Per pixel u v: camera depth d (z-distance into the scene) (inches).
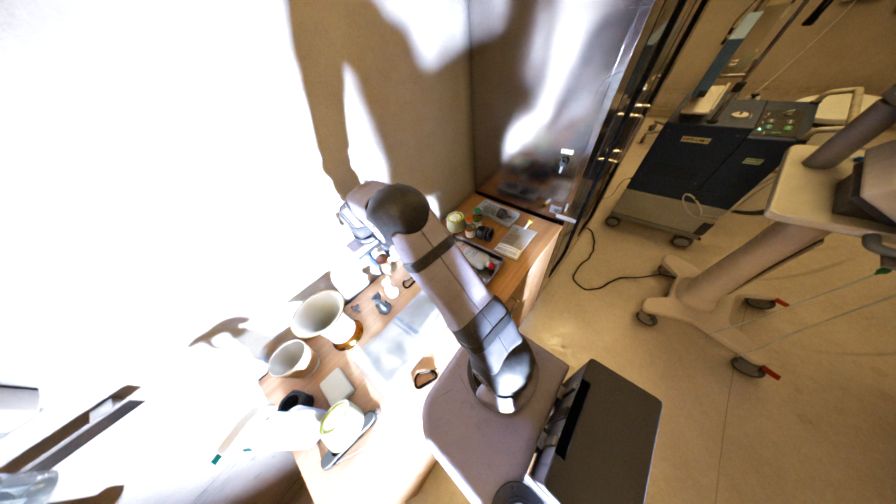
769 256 45.83
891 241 32.43
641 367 58.02
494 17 30.36
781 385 54.43
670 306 59.47
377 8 24.25
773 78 101.68
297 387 31.03
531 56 30.18
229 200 21.87
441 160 39.86
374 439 26.56
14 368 18.69
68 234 17.40
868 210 32.82
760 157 55.45
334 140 25.87
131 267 19.85
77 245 17.82
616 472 12.71
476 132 42.07
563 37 27.38
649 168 67.27
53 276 17.81
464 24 32.39
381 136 29.71
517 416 17.50
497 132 39.37
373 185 15.04
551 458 13.33
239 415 33.04
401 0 25.59
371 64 25.66
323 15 21.52
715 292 54.84
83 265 18.36
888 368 55.16
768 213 36.54
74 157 16.32
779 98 103.66
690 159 61.58
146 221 19.26
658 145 63.27
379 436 26.65
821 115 64.36
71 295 18.67
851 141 37.00
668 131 60.64
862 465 47.44
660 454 49.31
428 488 49.73
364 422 26.98
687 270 64.81
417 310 35.38
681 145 60.90
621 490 12.36
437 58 31.29
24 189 15.81
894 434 49.51
